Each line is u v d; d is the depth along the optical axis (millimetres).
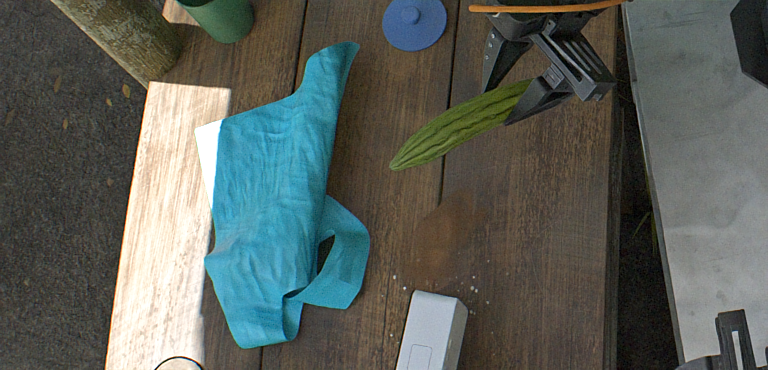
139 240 1266
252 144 1309
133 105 2270
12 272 2125
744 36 1583
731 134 1539
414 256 1274
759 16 1595
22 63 2295
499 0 1015
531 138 1332
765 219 1497
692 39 1588
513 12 1014
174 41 1337
